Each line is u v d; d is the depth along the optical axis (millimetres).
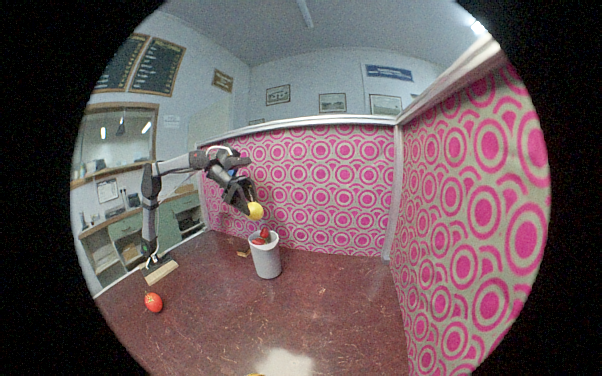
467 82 75
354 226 568
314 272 505
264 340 227
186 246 584
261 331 253
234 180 409
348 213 562
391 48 1737
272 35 1628
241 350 182
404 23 865
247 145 609
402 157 435
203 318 241
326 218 591
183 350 106
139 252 725
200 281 384
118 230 457
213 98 1910
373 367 136
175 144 1412
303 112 2690
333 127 502
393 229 499
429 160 264
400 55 1814
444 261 175
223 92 2099
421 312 186
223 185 412
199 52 1158
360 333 243
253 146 602
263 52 2155
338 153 520
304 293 403
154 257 339
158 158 1170
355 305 341
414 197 352
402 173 447
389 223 501
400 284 349
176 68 932
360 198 537
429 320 146
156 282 282
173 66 861
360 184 525
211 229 817
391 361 137
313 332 262
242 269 498
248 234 728
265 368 147
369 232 557
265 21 1192
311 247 642
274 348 208
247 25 1190
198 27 736
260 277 467
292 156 568
